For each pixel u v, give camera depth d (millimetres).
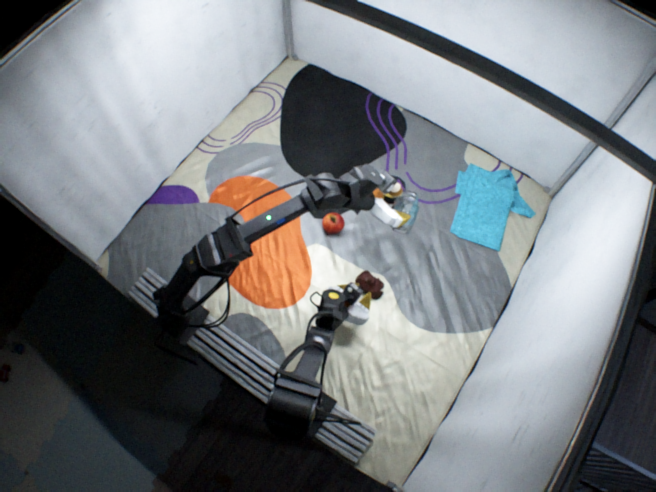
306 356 849
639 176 683
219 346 1169
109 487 1649
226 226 914
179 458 1743
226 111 1517
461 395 1109
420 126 1524
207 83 1328
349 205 933
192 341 1172
